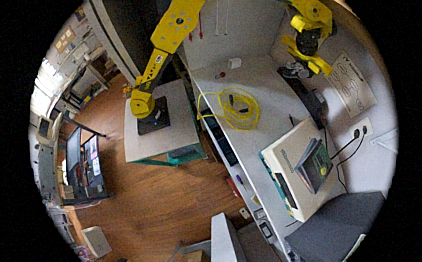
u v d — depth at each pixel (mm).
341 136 272
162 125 387
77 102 1195
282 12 224
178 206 903
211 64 434
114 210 797
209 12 208
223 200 935
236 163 630
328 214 163
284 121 350
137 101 264
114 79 1379
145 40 813
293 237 182
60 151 921
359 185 156
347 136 239
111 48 215
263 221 520
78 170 514
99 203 785
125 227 735
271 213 251
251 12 230
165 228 804
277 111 362
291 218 238
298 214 188
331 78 234
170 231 796
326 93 291
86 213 647
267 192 275
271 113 358
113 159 1020
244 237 669
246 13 233
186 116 416
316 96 302
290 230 220
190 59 364
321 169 190
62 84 644
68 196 308
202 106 727
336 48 145
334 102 267
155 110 357
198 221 856
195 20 112
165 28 114
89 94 1225
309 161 205
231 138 328
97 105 1297
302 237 157
